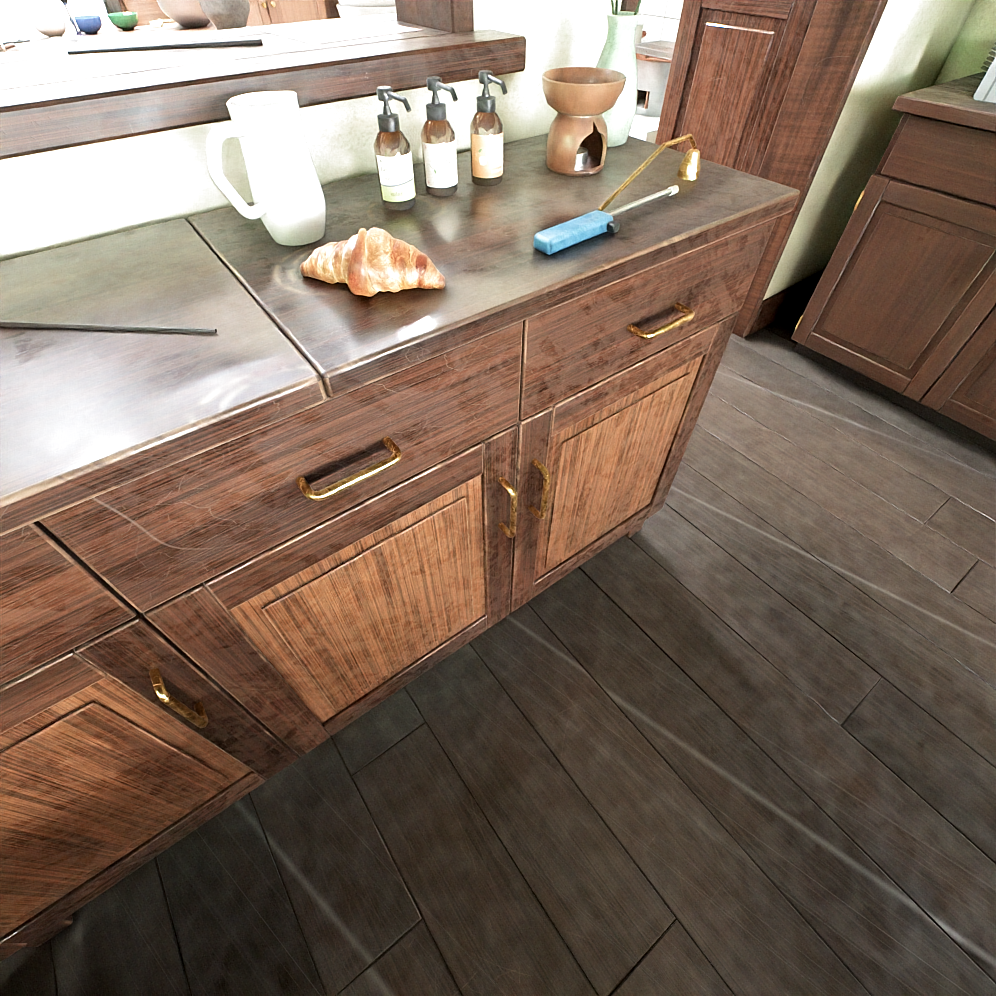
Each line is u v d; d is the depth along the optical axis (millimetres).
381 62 637
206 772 759
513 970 815
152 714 614
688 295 749
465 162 817
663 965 818
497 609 1045
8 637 431
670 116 1847
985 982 801
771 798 972
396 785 989
